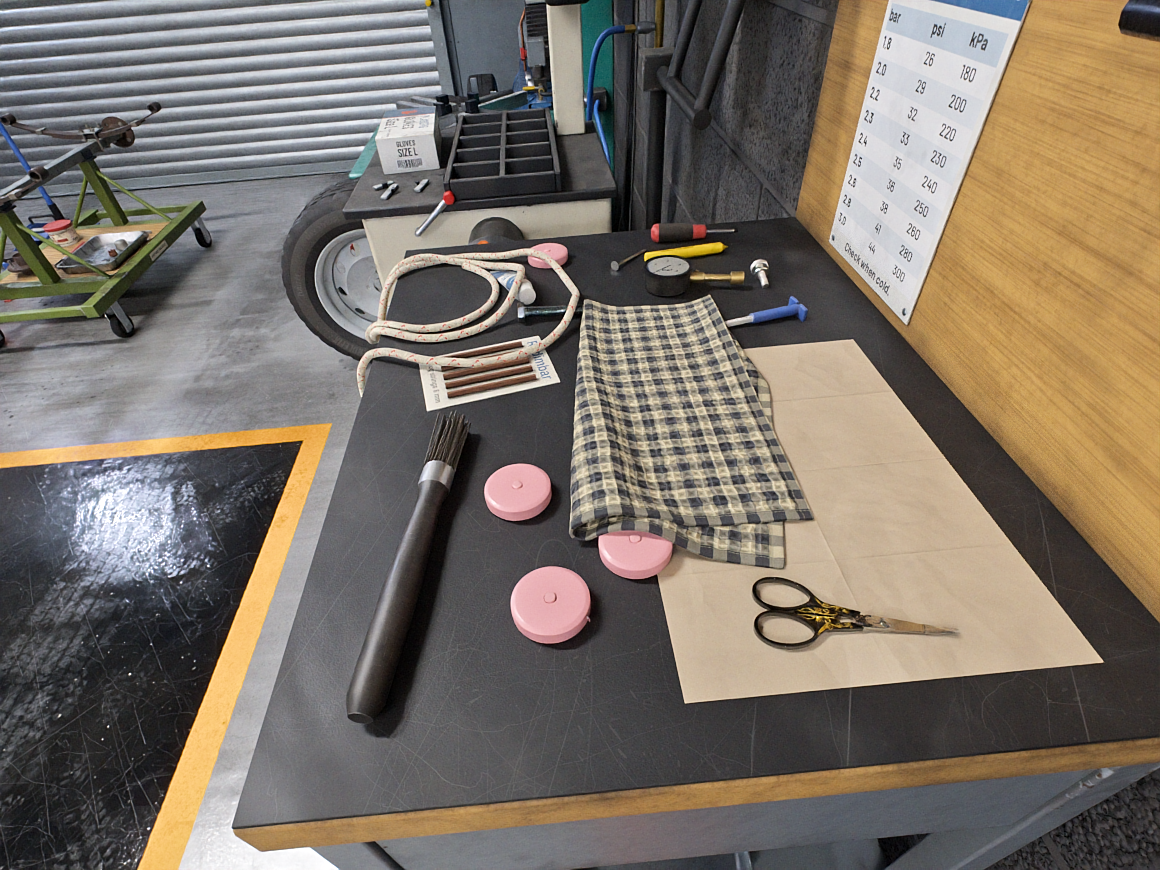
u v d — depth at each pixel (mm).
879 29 570
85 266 2458
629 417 502
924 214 525
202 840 1096
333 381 2151
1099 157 360
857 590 375
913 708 321
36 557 1620
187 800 1147
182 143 3718
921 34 507
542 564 404
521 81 2849
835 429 485
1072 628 348
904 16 527
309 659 363
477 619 376
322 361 2251
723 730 318
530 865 404
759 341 586
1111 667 331
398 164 1261
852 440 475
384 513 447
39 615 1481
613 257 739
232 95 3563
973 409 489
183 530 1661
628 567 384
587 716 328
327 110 3660
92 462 1898
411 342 621
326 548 425
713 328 581
